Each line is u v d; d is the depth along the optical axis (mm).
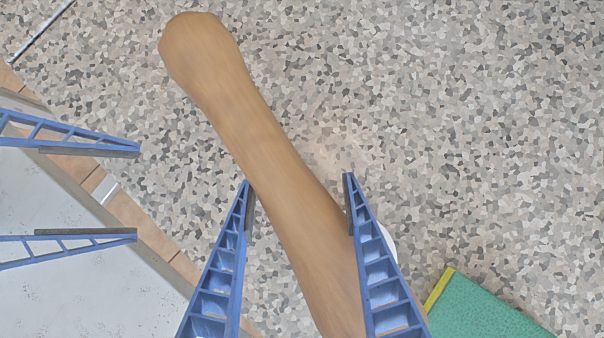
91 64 344
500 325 280
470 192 313
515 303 303
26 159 506
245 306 316
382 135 322
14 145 149
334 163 322
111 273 485
